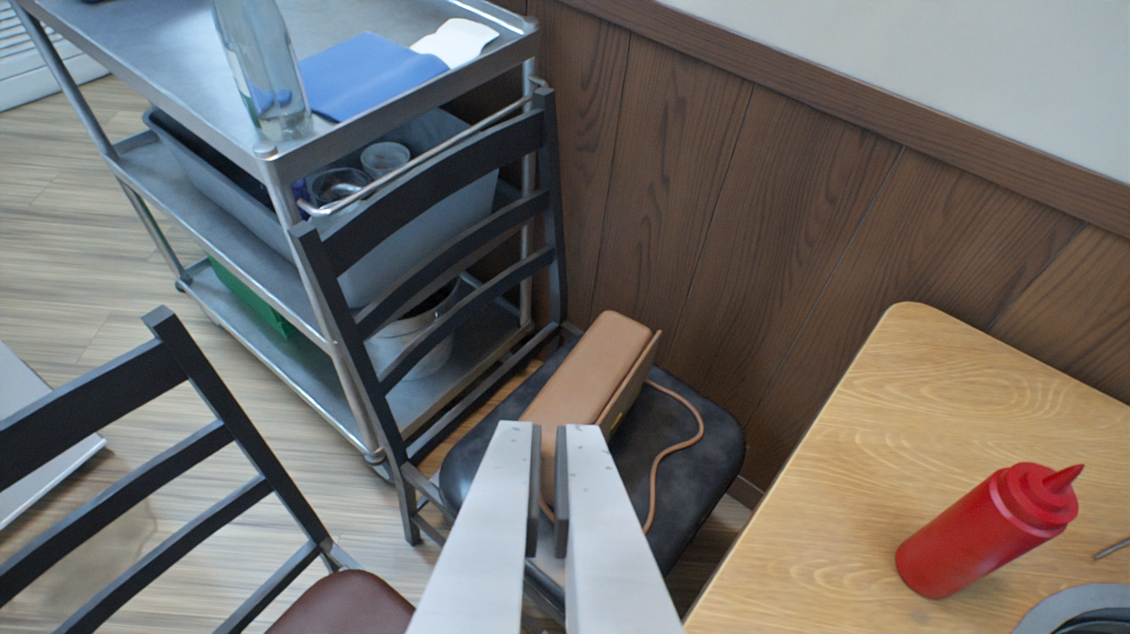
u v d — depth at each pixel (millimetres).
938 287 805
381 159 1212
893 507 617
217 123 757
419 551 1282
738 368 1143
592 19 907
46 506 1296
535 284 1423
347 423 1264
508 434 125
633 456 938
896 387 713
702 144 910
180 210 1136
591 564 86
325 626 762
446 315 920
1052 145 636
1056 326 739
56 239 1785
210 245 1053
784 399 1112
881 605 556
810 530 597
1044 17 583
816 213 856
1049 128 630
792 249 915
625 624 75
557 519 102
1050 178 651
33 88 2182
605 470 113
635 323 884
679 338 1203
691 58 842
